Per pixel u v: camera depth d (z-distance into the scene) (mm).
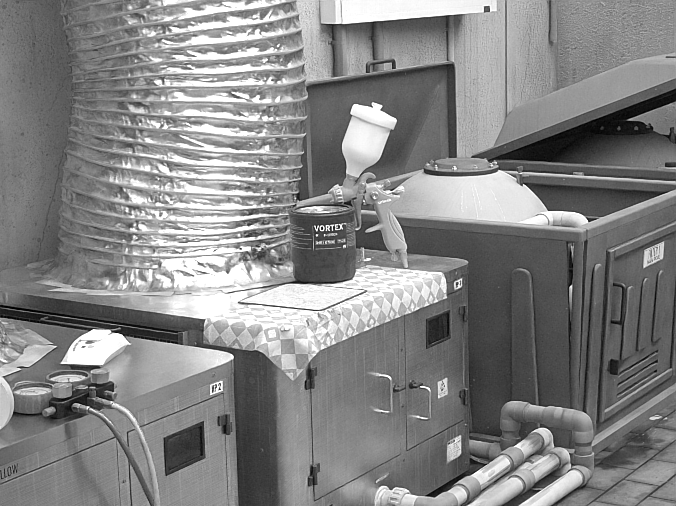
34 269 4515
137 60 4162
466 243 4719
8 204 4660
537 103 6050
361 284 4196
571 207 5607
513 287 4644
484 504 4090
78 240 4330
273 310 3918
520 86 6870
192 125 4176
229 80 4178
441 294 4293
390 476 4174
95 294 4160
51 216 4819
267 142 4274
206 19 4136
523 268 4628
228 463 3477
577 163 5879
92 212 4274
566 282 4558
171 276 4204
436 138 6041
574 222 4951
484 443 4646
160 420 3259
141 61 4158
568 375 4627
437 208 5055
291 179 4401
